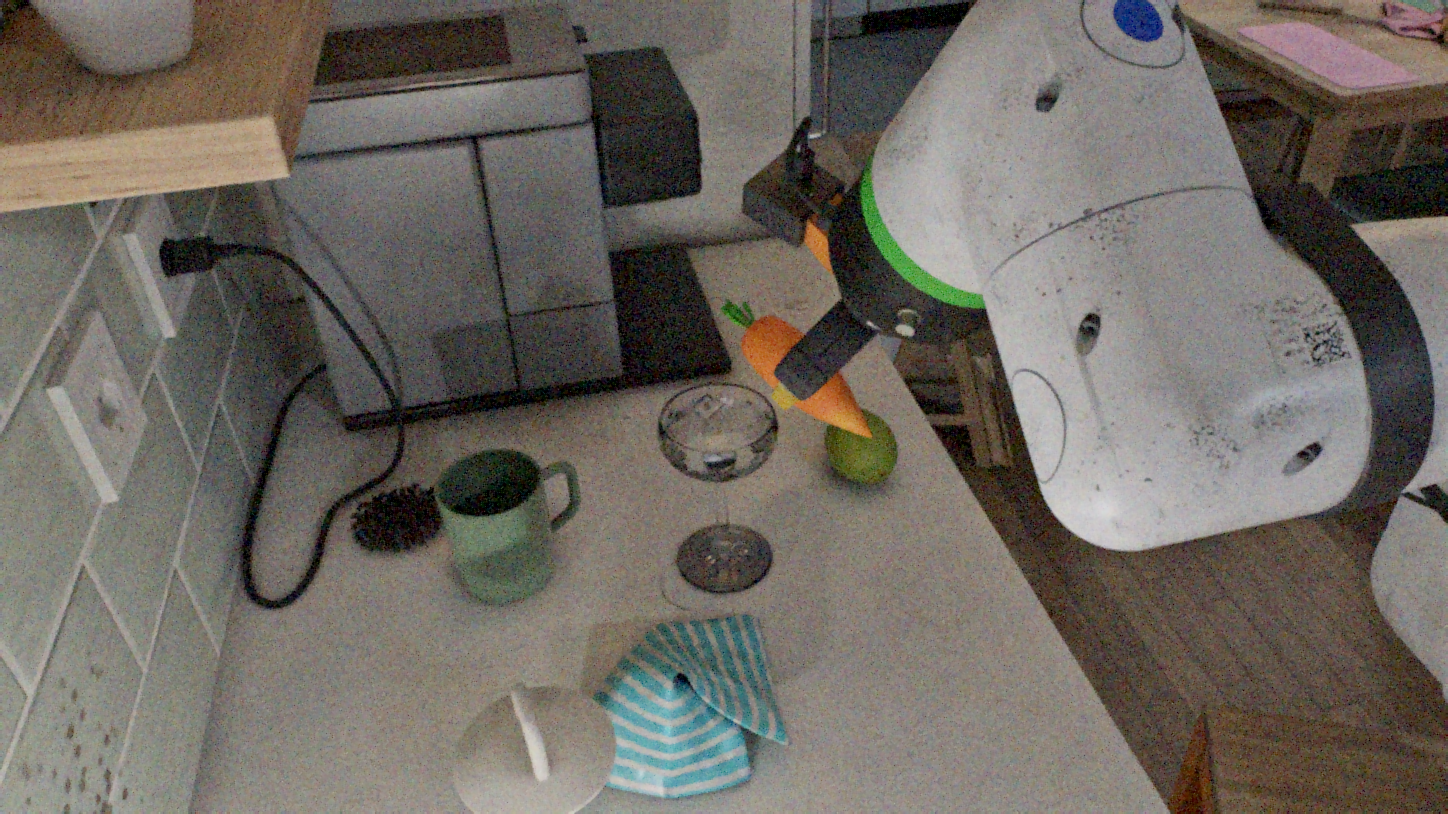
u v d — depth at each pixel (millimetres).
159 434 762
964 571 854
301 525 928
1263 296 362
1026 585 840
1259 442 354
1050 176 385
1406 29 2272
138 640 671
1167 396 355
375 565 885
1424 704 1803
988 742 727
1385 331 355
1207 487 359
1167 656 1904
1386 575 826
